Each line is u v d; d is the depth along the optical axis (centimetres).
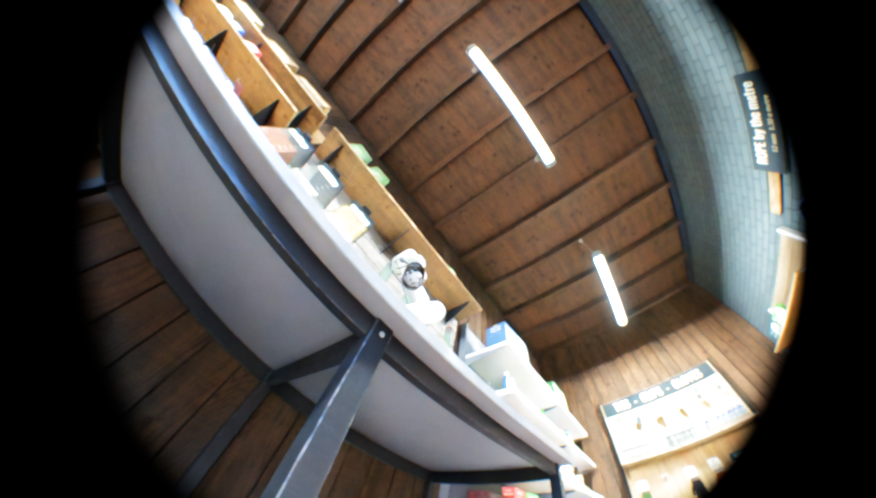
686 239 215.2
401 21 185.0
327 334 40.4
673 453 121.5
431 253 163.2
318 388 54.8
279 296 38.7
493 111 213.2
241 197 25.3
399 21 185.2
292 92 128.1
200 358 46.1
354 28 193.4
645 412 171.0
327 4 182.3
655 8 93.0
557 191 235.4
